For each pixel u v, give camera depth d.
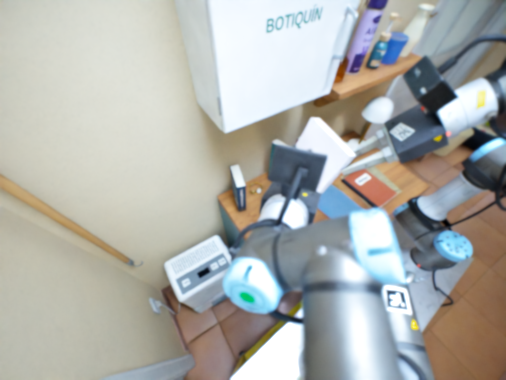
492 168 0.470
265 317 1.412
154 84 0.494
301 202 0.292
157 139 0.600
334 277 0.149
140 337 0.824
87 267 0.726
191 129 0.635
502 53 1.423
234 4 0.330
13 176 0.478
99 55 0.407
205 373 1.253
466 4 1.049
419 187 0.973
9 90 0.377
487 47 1.333
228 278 0.200
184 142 0.656
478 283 1.539
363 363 0.120
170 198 0.809
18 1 0.316
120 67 0.437
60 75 0.398
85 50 0.392
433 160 2.191
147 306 1.055
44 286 0.507
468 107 0.296
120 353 0.653
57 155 0.495
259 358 0.612
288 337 0.640
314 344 0.139
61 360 0.448
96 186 0.606
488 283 1.539
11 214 0.526
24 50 0.353
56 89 0.410
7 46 0.341
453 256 0.566
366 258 0.146
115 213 0.718
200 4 0.333
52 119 0.440
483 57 1.441
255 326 1.384
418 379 0.223
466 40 1.311
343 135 1.187
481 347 1.332
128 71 0.449
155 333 0.978
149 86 0.491
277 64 0.448
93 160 0.548
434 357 1.302
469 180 0.512
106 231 0.757
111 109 0.484
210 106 0.508
